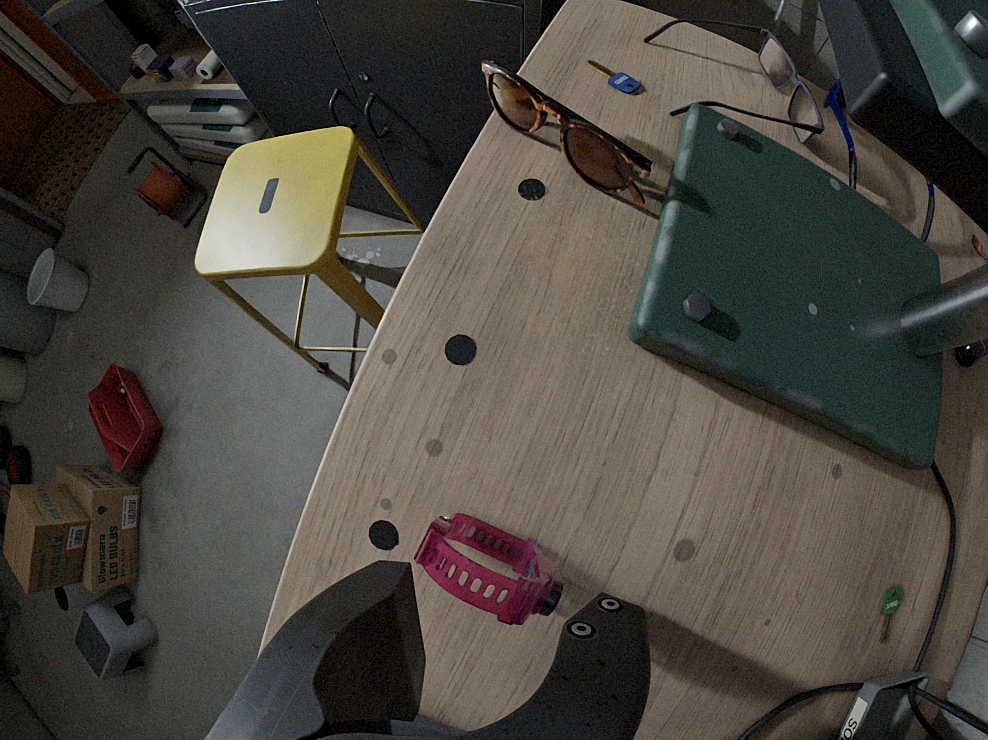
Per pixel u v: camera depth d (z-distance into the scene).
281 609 0.212
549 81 0.283
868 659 0.175
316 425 1.142
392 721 0.069
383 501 0.225
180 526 1.088
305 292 1.010
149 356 1.221
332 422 1.142
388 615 0.107
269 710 0.056
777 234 0.216
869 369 0.196
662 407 0.229
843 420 0.193
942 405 0.212
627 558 0.212
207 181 1.368
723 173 0.226
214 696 0.946
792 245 0.214
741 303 0.208
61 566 0.723
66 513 0.777
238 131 1.047
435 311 0.246
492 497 0.223
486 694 0.197
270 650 0.074
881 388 0.192
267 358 1.191
